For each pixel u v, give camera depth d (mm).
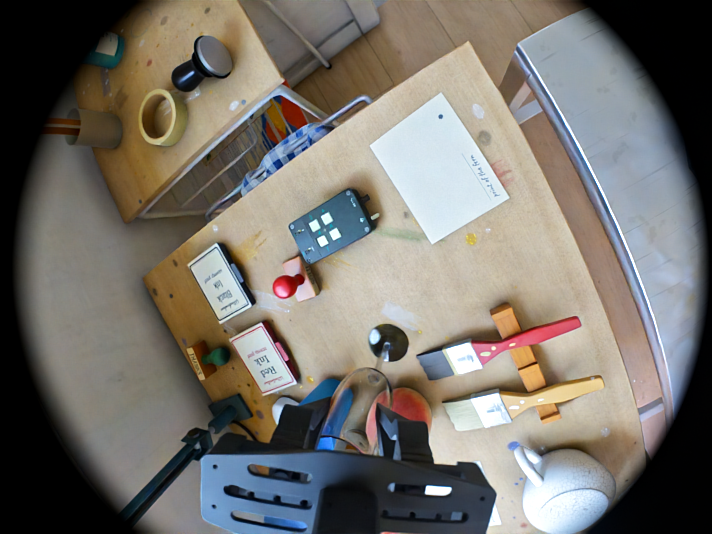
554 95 336
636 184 329
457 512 147
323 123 457
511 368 385
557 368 368
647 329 388
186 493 441
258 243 451
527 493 355
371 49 1036
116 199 546
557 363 367
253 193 436
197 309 513
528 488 357
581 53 315
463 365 385
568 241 336
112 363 442
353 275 419
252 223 447
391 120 363
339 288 429
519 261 356
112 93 501
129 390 447
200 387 563
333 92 1106
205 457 139
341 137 384
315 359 466
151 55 460
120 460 383
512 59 374
